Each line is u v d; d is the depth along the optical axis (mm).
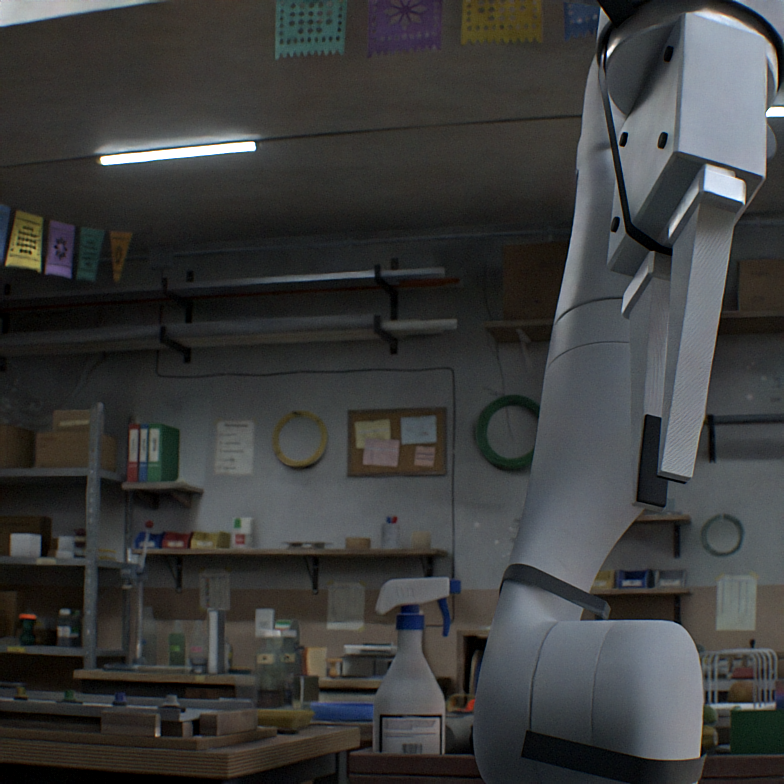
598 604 732
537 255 5429
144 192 5396
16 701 1673
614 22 533
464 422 5700
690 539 5405
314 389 5877
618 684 659
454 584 1681
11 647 5629
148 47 3483
